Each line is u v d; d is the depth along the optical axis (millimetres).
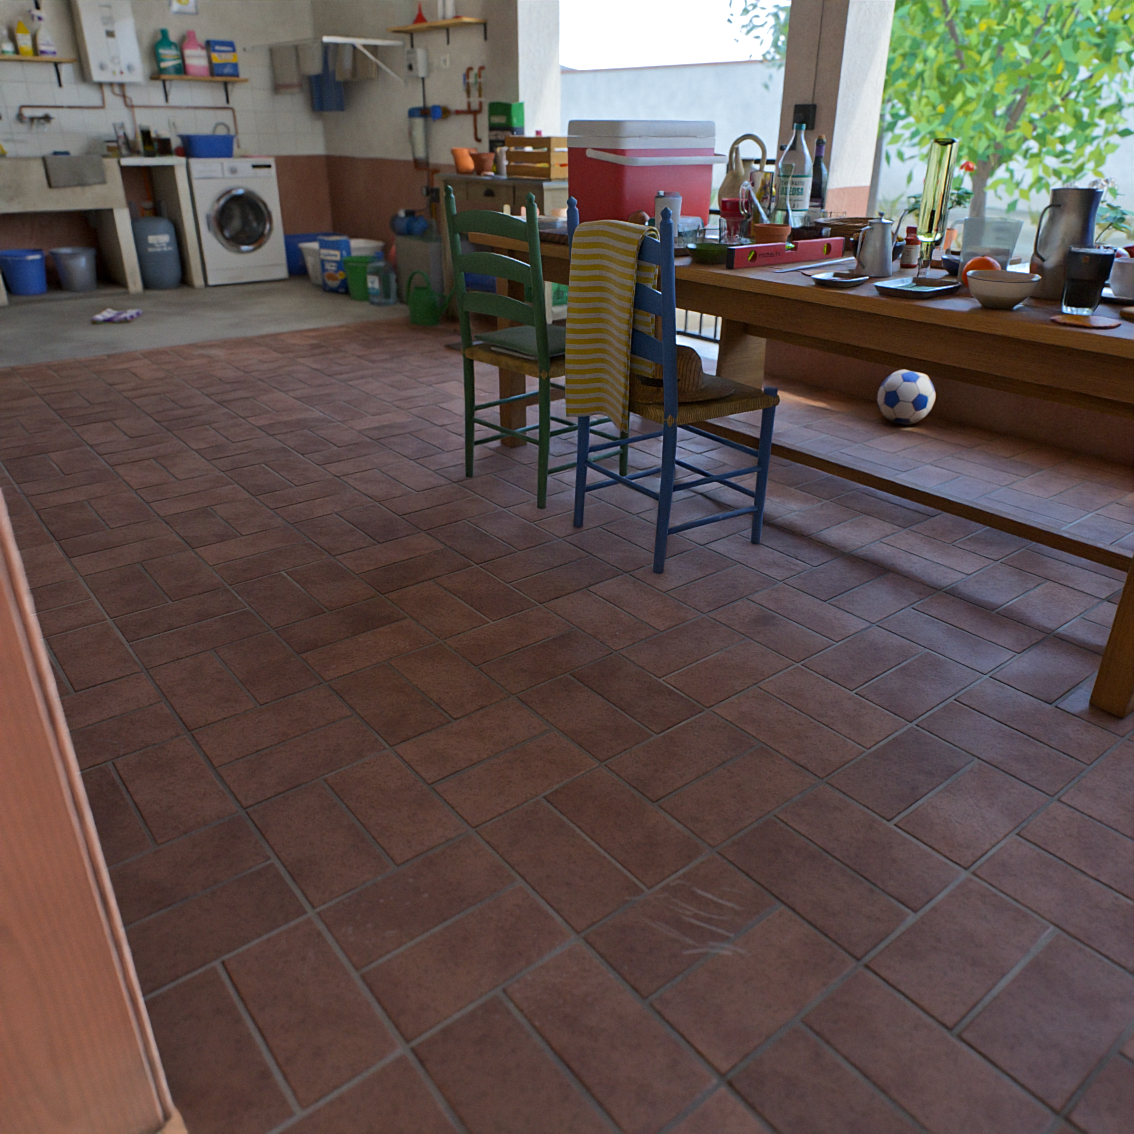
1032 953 1333
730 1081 1149
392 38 6199
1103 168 12348
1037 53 6555
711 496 2961
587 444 2624
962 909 1404
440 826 1560
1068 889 1443
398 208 6725
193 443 3406
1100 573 2471
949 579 2430
